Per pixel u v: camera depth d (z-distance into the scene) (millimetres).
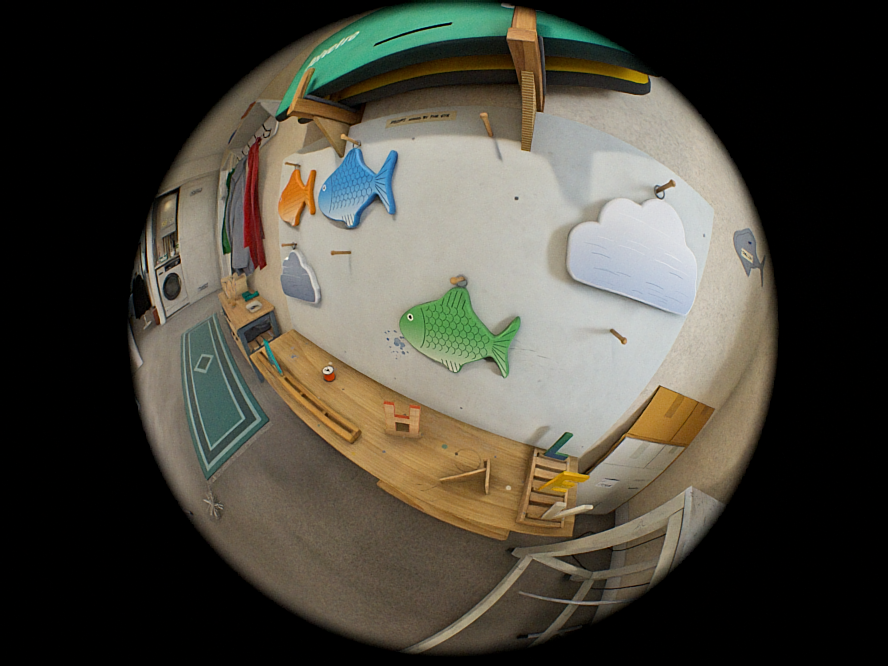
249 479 430
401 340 591
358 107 296
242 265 808
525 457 556
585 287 347
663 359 314
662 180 169
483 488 459
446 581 347
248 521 244
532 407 523
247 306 842
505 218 351
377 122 315
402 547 467
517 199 324
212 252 1459
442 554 464
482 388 557
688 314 264
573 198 282
